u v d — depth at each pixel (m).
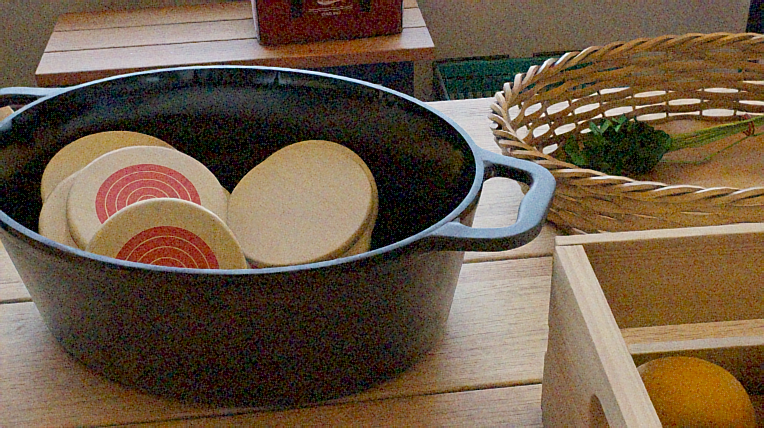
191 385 0.580
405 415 0.588
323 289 0.526
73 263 0.536
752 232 0.524
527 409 0.589
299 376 0.570
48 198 0.651
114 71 2.027
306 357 0.560
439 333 0.624
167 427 0.584
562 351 0.516
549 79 0.830
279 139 0.741
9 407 0.602
